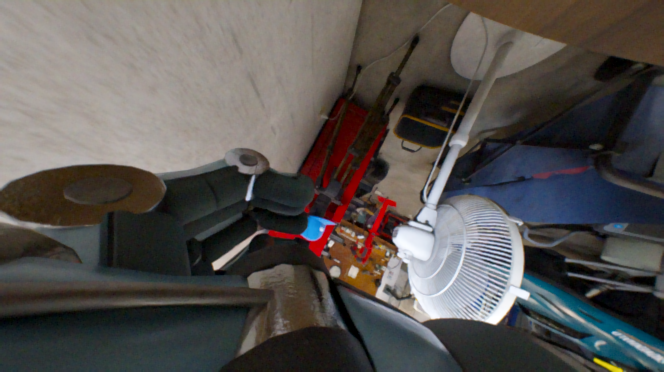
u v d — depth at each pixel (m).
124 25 0.215
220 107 0.365
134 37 0.223
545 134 0.790
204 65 0.302
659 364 1.605
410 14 0.867
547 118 1.031
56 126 0.206
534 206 1.069
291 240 0.101
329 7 0.615
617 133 0.587
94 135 0.230
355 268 4.648
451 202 0.596
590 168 0.949
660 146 0.608
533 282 1.673
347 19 0.821
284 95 0.582
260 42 0.390
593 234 1.628
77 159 0.229
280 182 0.065
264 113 0.521
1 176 0.199
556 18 0.146
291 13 0.446
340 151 1.310
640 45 0.148
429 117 0.977
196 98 0.312
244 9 0.328
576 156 0.654
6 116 0.186
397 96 1.266
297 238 0.099
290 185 0.066
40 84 0.190
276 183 0.064
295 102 0.687
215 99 0.346
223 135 0.408
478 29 0.795
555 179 1.046
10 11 0.170
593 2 0.138
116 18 0.209
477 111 0.700
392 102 1.331
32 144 0.202
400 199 3.270
